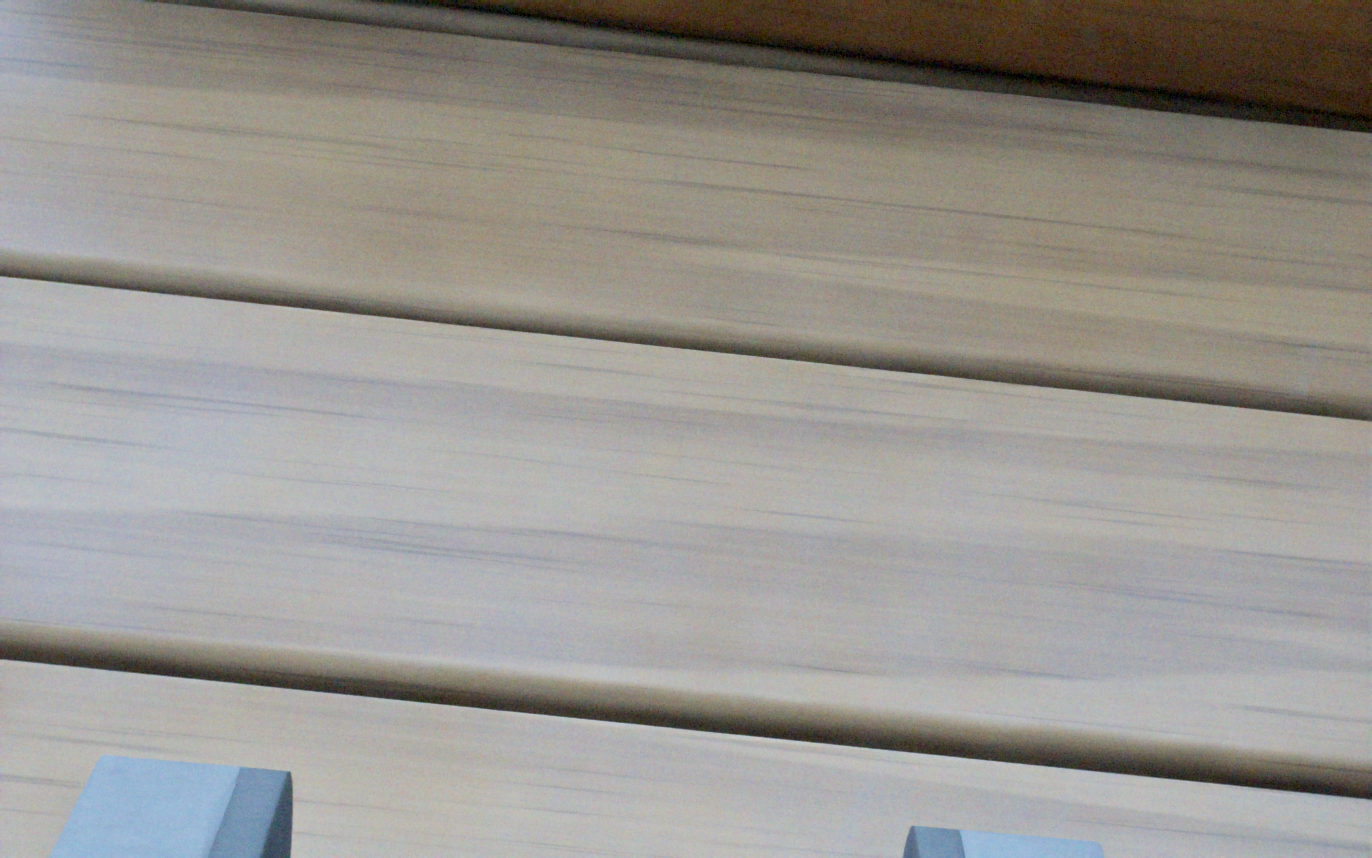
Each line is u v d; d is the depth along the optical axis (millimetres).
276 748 414
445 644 433
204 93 530
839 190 527
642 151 530
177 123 523
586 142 530
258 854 122
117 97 527
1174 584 457
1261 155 548
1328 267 523
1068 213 528
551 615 439
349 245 502
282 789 129
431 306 493
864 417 480
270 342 480
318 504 452
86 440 458
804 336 495
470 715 423
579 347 486
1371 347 507
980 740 431
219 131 522
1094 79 555
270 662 428
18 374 468
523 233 509
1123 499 471
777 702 431
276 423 465
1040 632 446
